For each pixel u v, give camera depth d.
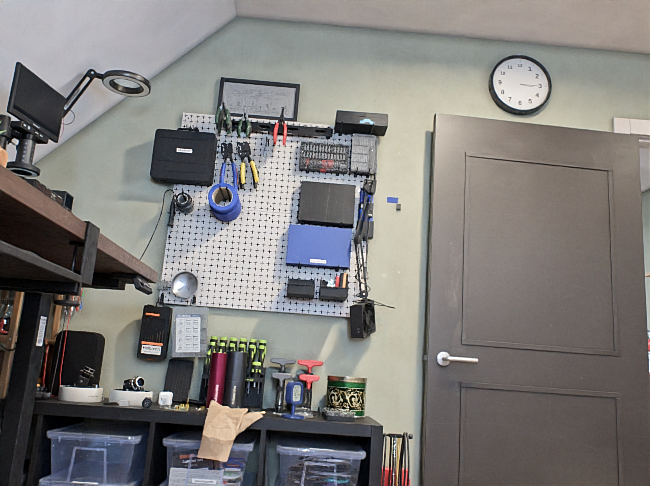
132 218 2.416
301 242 2.354
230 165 2.460
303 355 2.333
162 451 2.004
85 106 2.377
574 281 2.369
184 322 2.246
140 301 2.347
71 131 2.446
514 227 2.390
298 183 2.458
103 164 2.457
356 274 2.308
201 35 2.554
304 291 2.229
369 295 2.396
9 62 1.903
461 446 2.187
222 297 2.344
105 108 2.486
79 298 2.338
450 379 2.238
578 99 2.626
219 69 2.572
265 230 2.409
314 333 2.354
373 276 2.413
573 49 2.677
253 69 2.580
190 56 2.579
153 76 2.547
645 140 2.618
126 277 1.713
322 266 2.352
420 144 2.544
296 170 2.470
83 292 2.296
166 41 2.410
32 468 1.822
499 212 2.397
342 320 2.370
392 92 2.589
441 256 2.334
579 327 2.331
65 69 2.117
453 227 2.364
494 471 2.184
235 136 2.488
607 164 2.491
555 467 2.210
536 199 2.425
